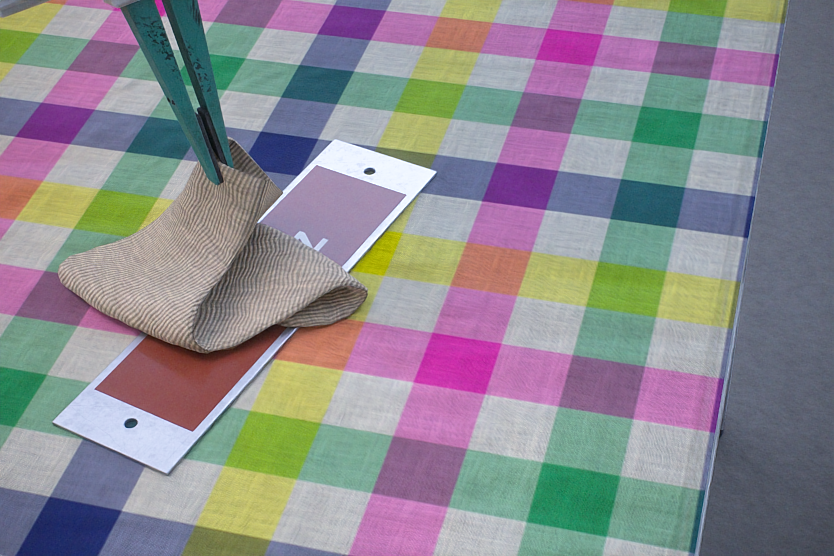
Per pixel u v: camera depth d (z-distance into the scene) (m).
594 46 0.821
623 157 0.746
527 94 0.790
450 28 0.840
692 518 0.577
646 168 0.739
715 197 0.720
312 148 0.762
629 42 0.822
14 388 0.644
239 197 0.658
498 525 0.578
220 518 0.586
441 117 0.778
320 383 0.639
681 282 0.676
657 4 0.850
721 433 1.628
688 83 0.791
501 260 0.693
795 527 1.535
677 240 0.698
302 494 0.594
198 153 0.654
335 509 0.587
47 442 0.620
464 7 0.856
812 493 1.567
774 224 1.890
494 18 0.846
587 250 0.695
